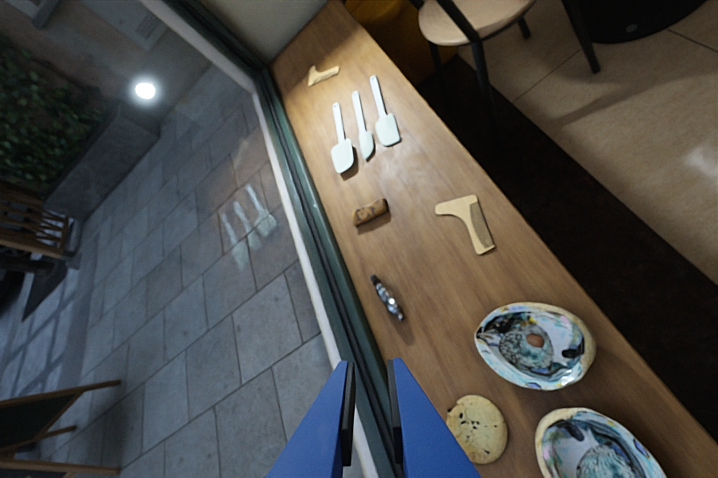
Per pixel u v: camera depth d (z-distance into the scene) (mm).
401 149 814
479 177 677
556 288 538
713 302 867
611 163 1097
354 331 685
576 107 1220
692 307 883
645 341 909
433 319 631
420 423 80
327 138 983
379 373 626
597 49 1250
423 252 689
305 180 932
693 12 1121
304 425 82
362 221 790
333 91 1046
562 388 492
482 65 1034
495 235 621
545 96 1299
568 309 520
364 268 756
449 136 750
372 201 809
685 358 859
